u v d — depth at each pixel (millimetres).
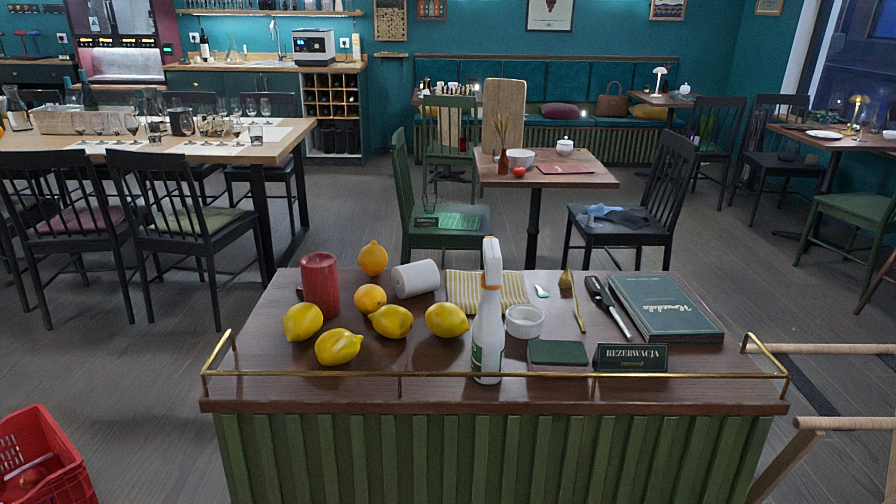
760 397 852
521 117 2652
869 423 977
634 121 5085
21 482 1692
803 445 1018
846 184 3823
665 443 874
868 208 2973
